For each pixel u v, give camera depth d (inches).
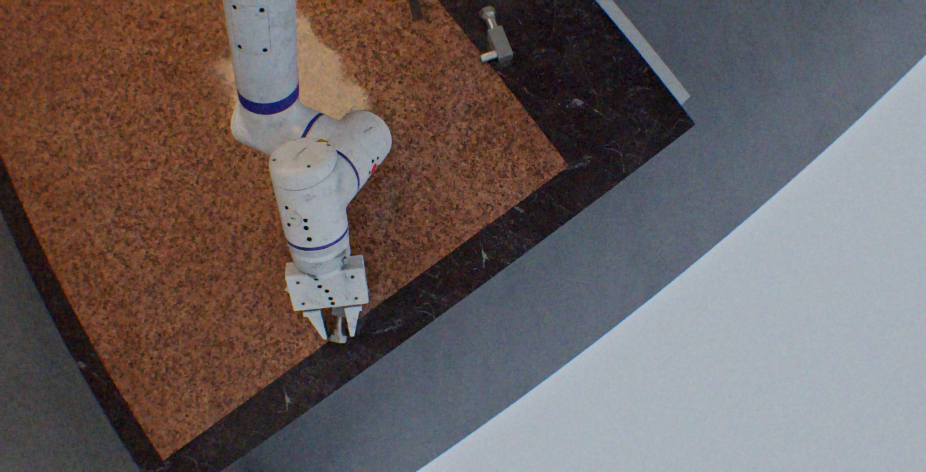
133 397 42.01
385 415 69.00
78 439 43.42
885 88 73.84
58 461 39.40
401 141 44.24
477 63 44.93
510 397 69.26
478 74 44.83
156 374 42.23
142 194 43.80
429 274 43.19
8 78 45.04
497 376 69.54
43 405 41.83
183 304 42.85
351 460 68.36
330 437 68.66
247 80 32.29
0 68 45.16
